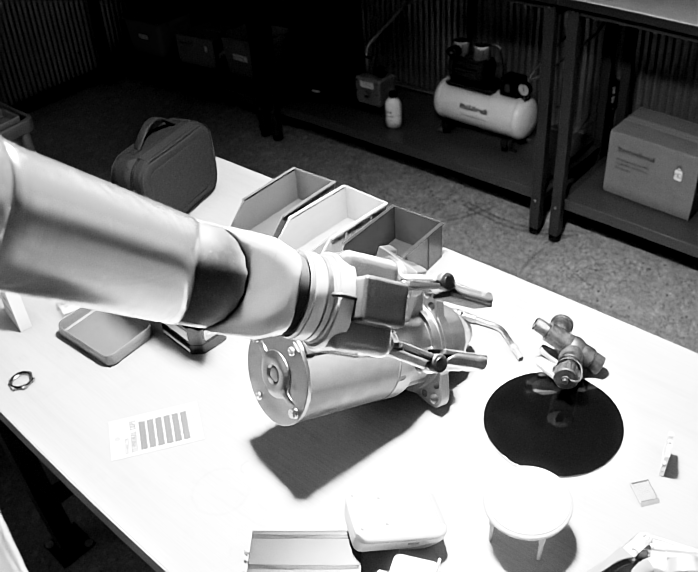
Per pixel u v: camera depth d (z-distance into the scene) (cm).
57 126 384.4
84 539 179.6
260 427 106.4
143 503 96.5
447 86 297.6
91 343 122.8
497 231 278.0
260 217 148.1
